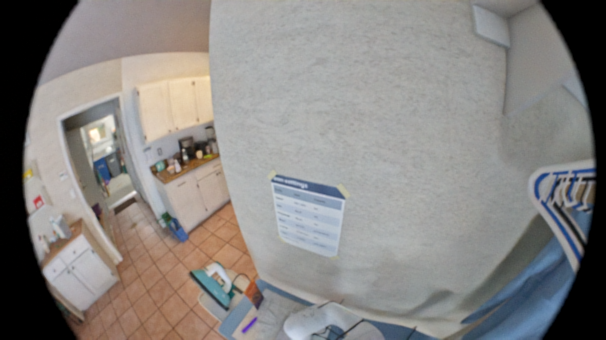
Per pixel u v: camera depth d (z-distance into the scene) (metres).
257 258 0.767
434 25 0.174
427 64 0.216
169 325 0.809
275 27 0.293
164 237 1.852
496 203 0.232
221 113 0.465
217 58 0.388
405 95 0.260
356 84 0.290
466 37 0.153
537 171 0.083
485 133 0.207
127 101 1.228
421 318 0.496
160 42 1.201
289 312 0.580
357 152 0.346
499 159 0.204
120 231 1.675
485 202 0.248
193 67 2.027
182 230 1.848
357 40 0.250
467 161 0.246
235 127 0.462
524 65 0.079
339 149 0.361
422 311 0.472
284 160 0.435
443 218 0.312
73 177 0.620
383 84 0.269
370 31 0.232
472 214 0.272
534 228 0.167
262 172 0.487
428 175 0.297
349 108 0.316
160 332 0.693
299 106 0.357
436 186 0.297
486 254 0.275
